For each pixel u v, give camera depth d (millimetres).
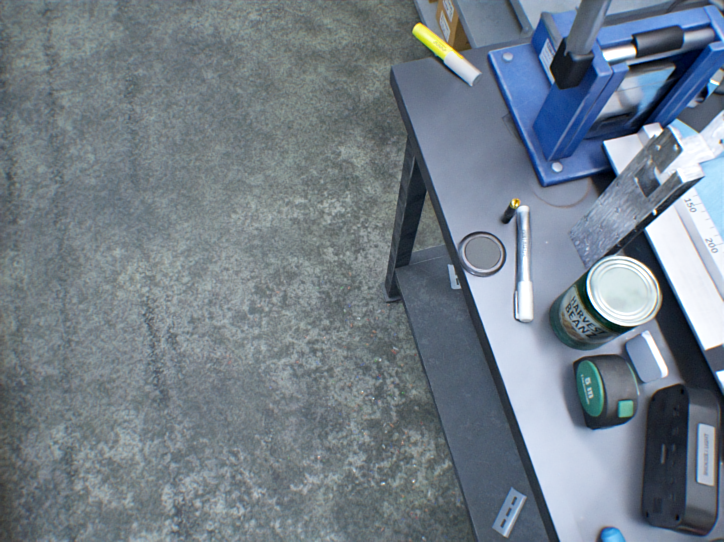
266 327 1554
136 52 1883
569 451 590
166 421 1461
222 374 1506
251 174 1725
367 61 1886
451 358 1280
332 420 1468
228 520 1380
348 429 1461
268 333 1548
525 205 693
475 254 662
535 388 613
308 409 1477
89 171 1719
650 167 533
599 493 576
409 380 1509
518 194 698
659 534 563
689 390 538
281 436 1452
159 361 1516
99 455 1428
